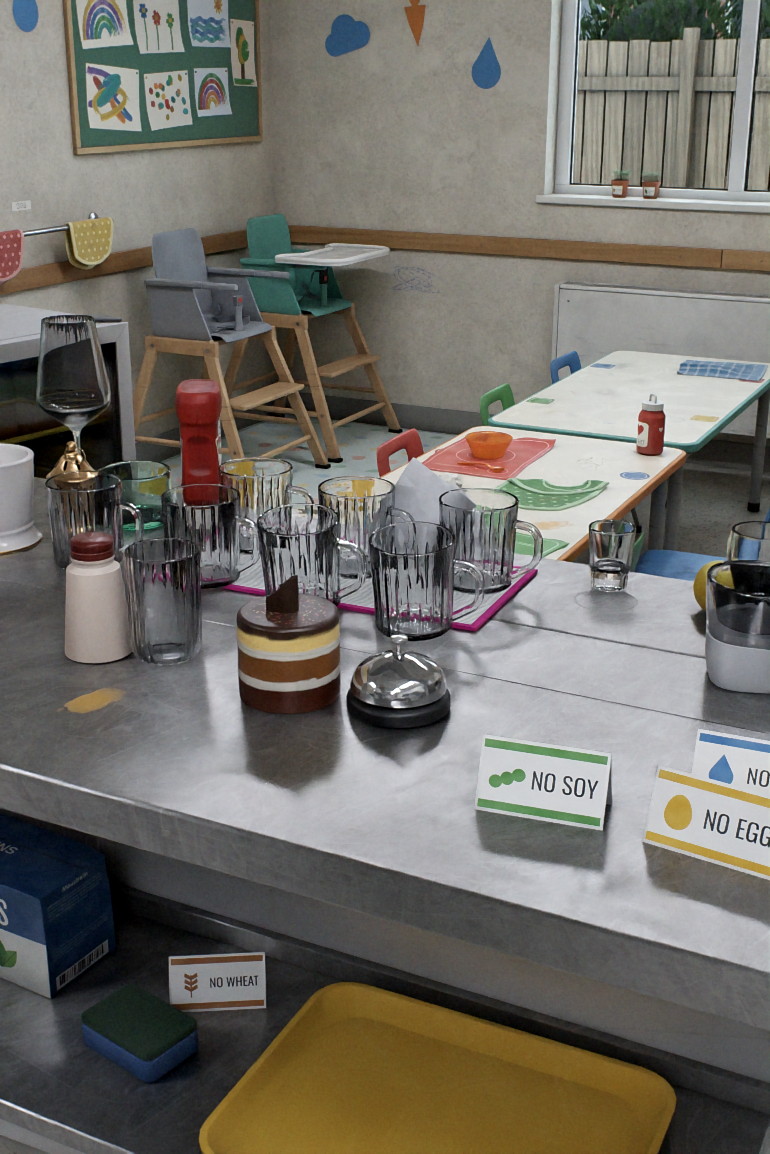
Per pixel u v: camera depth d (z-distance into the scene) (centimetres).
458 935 90.1
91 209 476.6
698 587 132.9
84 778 102.9
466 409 570.3
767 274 499.9
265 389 501.8
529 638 128.7
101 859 138.0
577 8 513.5
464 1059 126.1
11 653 125.1
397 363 578.1
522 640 128.2
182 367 539.8
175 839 99.0
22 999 134.8
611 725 111.5
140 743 108.3
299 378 601.8
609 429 376.2
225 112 535.7
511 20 513.3
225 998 133.3
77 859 137.3
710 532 452.6
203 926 144.1
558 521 298.8
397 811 98.5
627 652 125.6
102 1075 124.6
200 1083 123.6
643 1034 125.0
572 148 530.4
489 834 95.5
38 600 137.6
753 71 491.7
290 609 113.9
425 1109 120.0
